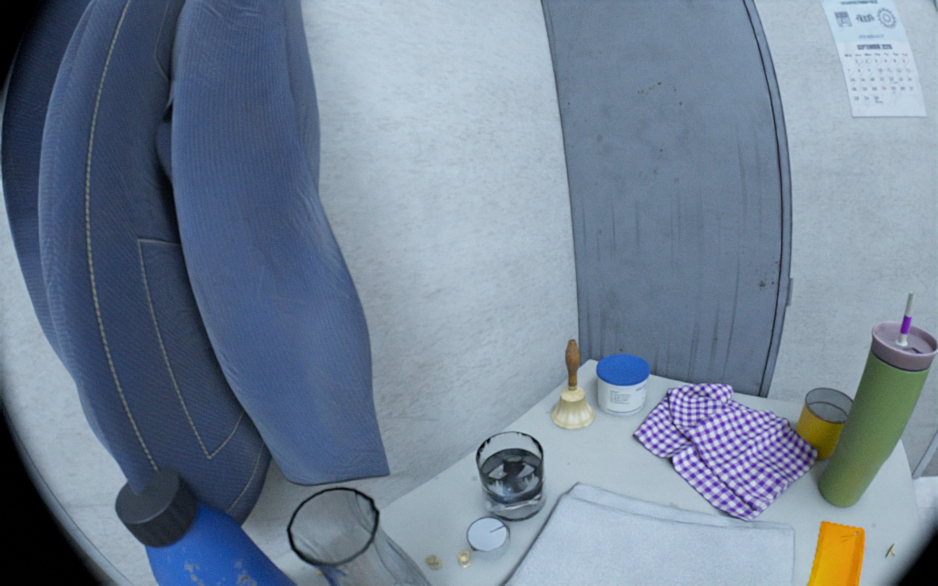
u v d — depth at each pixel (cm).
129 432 7.5
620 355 53.1
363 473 21.8
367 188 34.9
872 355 15.5
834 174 57.1
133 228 11.1
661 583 15.8
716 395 41.7
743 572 13.0
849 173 53.1
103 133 7.8
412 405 39.8
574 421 45.6
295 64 13.1
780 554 12.6
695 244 47.8
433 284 42.3
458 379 45.7
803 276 69.6
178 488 8.0
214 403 15.9
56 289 5.9
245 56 16.5
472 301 47.5
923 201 33.3
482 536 25.3
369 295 35.6
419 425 40.5
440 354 43.3
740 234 41.5
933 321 31.0
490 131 49.1
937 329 29.3
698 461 31.7
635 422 43.8
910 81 27.5
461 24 43.4
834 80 49.2
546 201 60.4
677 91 44.1
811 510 16.0
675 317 52.5
